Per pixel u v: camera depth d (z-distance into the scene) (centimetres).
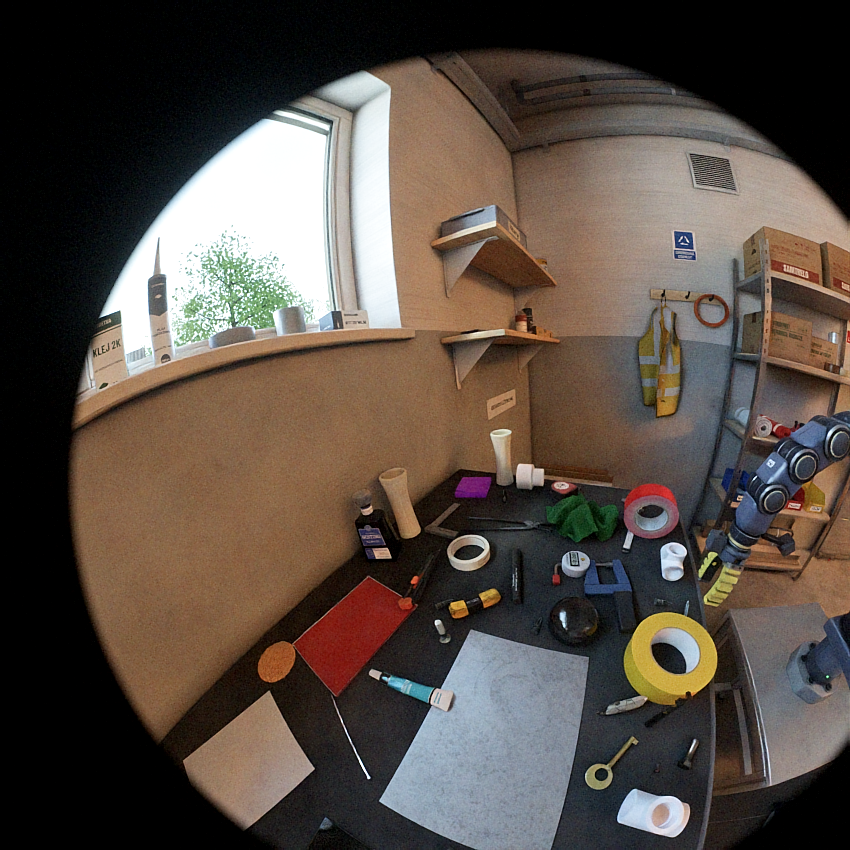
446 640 38.2
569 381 164.4
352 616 41.8
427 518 71.8
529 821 14.3
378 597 46.3
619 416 161.4
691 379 130.6
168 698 13.3
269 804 9.6
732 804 28.5
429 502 79.7
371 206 47.7
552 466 180.5
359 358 54.9
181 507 23.6
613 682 29.4
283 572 42.7
